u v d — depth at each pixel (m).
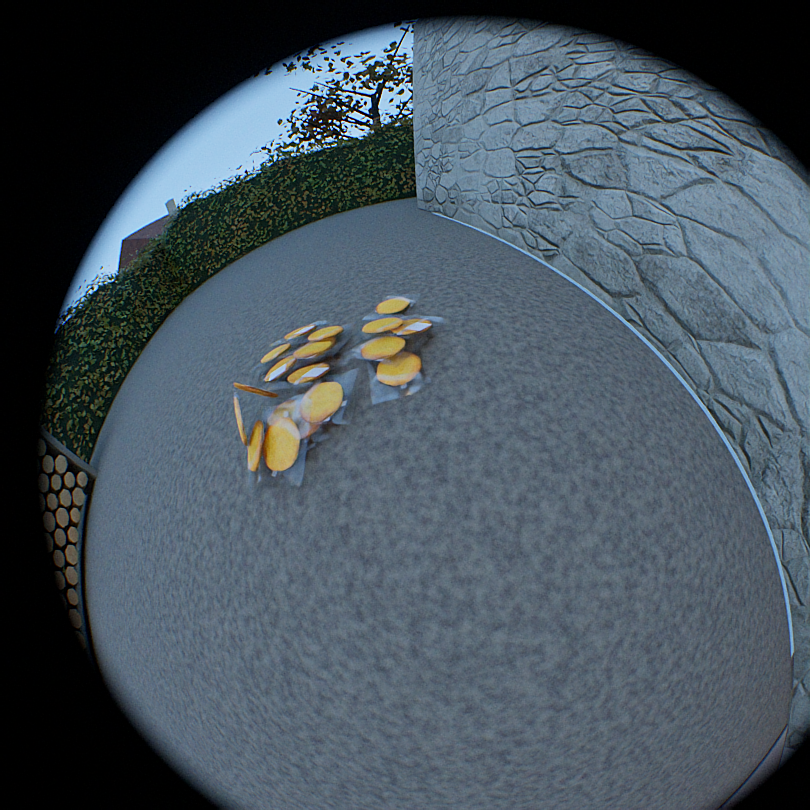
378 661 0.230
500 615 0.269
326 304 0.602
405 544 0.308
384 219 1.378
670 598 0.266
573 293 0.656
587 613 0.268
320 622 0.245
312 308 0.597
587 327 0.558
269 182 1.179
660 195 0.245
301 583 0.267
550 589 0.285
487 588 0.286
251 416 0.398
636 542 0.313
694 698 0.161
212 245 1.391
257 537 0.288
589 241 0.535
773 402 0.251
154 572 0.189
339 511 0.323
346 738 0.155
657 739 0.133
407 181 2.299
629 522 0.328
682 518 0.328
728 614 0.231
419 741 0.170
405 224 1.176
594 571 0.295
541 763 0.147
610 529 0.323
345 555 0.294
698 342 0.397
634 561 0.299
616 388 0.456
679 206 0.227
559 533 0.321
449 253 0.793
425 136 0.776
